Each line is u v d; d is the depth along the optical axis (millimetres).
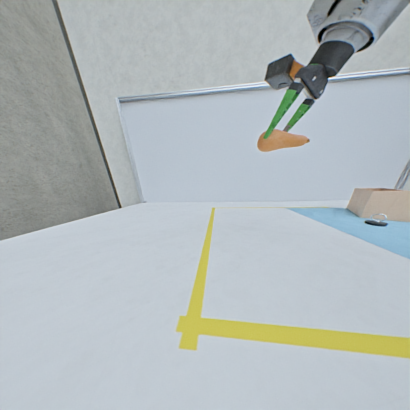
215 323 123
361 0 172
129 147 792
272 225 390
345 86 612
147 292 161
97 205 866
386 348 102
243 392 83
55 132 644
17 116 524
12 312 140
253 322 123
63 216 680
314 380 87
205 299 149
